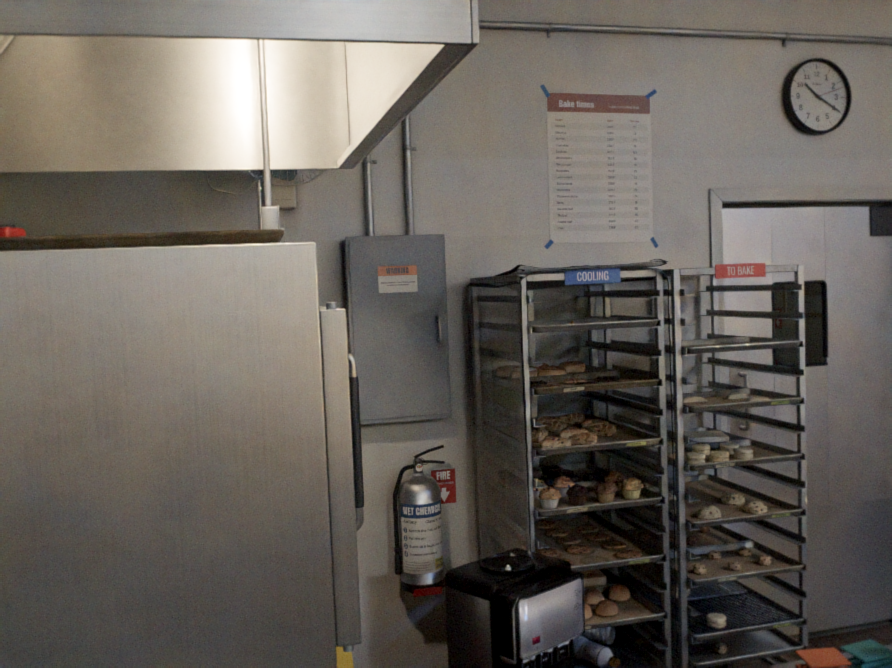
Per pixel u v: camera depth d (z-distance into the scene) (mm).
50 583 1309
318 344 1390
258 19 1186
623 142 3683
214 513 1362
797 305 3165
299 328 1381
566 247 3645
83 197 3185
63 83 2313
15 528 1293
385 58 1908
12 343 1281
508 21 3512
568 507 2942
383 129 1912
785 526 4033
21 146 2295
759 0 3811
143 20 1151
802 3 3863
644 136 3704
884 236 4095
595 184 3661
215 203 3299
